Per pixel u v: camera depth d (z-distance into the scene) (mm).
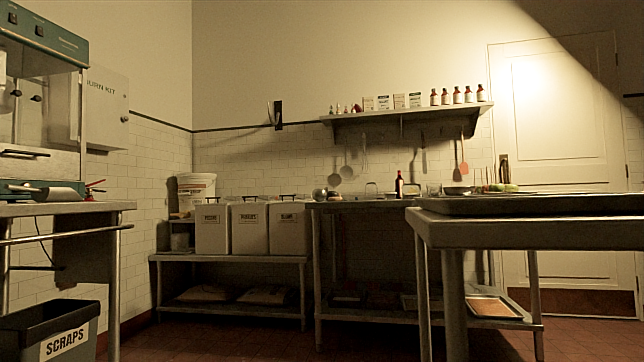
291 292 2188
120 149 1855
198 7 2811
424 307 684
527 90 2198
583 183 2098
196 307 2153
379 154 2393
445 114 2221
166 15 2484
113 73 1789
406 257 2309
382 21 2445
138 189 2123
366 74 2449
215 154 2693
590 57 2130
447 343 367
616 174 2055
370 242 2371
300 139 2536
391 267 2328
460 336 358
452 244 348
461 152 2267
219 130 2693
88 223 1262
